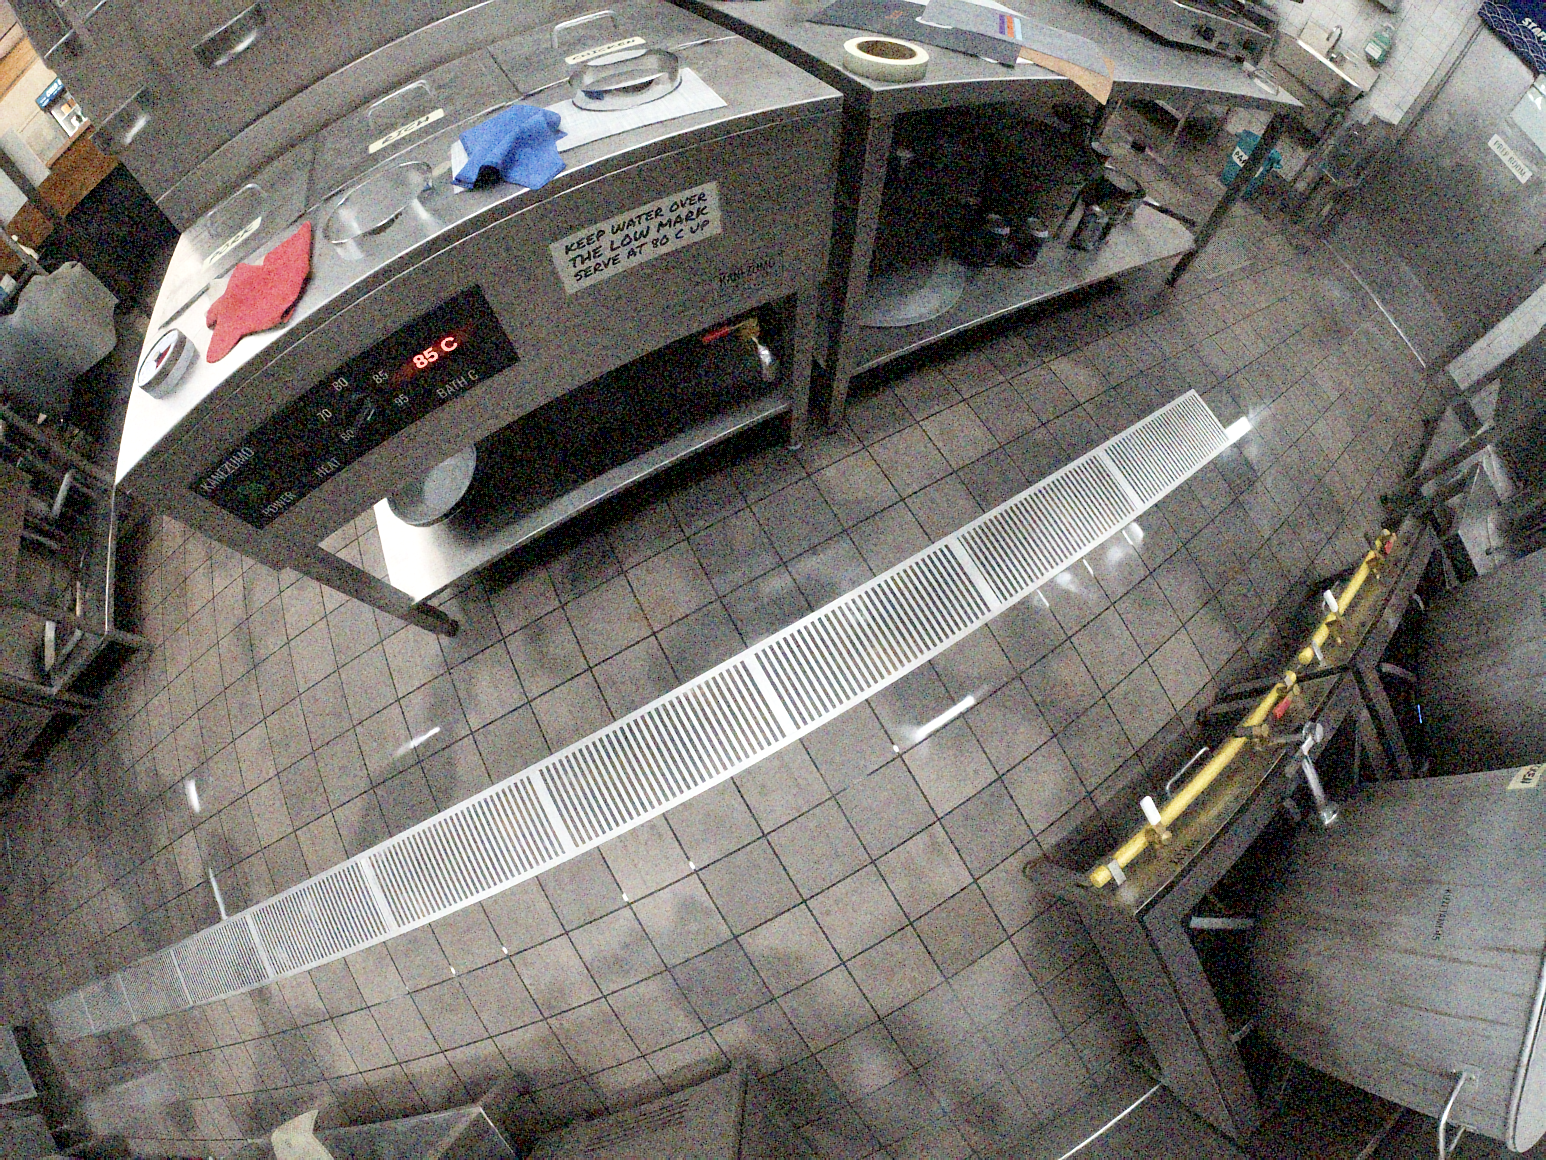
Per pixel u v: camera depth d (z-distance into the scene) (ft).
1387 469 4.199
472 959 2.881
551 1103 2.557
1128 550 3.809
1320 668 2.406
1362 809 1.475
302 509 1.824
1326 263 5.460
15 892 2.169
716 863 3.156
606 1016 2.808
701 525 3.841
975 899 3.070
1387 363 4.825
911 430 4.095
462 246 1.393
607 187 1.496
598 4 1.959
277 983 2.630
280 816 3.091
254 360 1.204
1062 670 3.529
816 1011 2.849
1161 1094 2.133
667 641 3.589
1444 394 4.728
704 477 3.957
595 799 3.265
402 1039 2.620
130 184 3.536
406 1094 2.457
